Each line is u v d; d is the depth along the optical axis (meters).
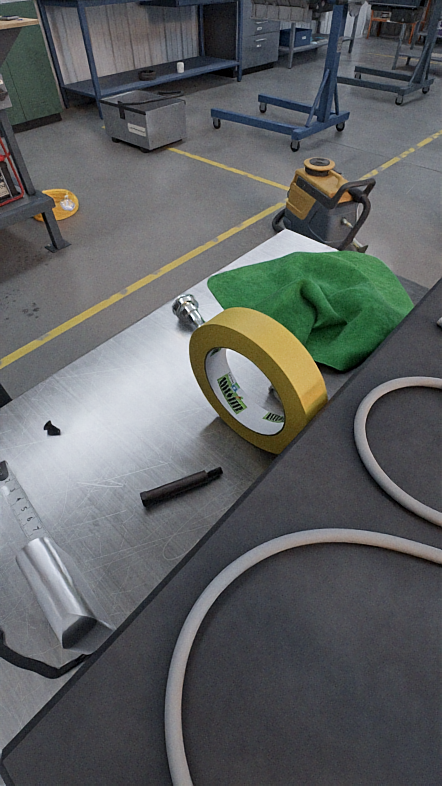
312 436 0.210
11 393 1.427
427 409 0.221
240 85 4.506
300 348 0.228
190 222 2.273
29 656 0.217
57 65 3.651
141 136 2.949
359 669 0.142
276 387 0.234
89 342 1.604
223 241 2.126
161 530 0.264
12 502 0.272
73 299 1.797
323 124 3.058
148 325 0.404
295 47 5.122
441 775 0.123
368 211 1.653
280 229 2.122
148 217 2.321
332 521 0.179
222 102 4.011
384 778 0.122
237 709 0.135
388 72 4.326
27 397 0.342
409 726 0.131
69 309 1.748
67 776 0.123
